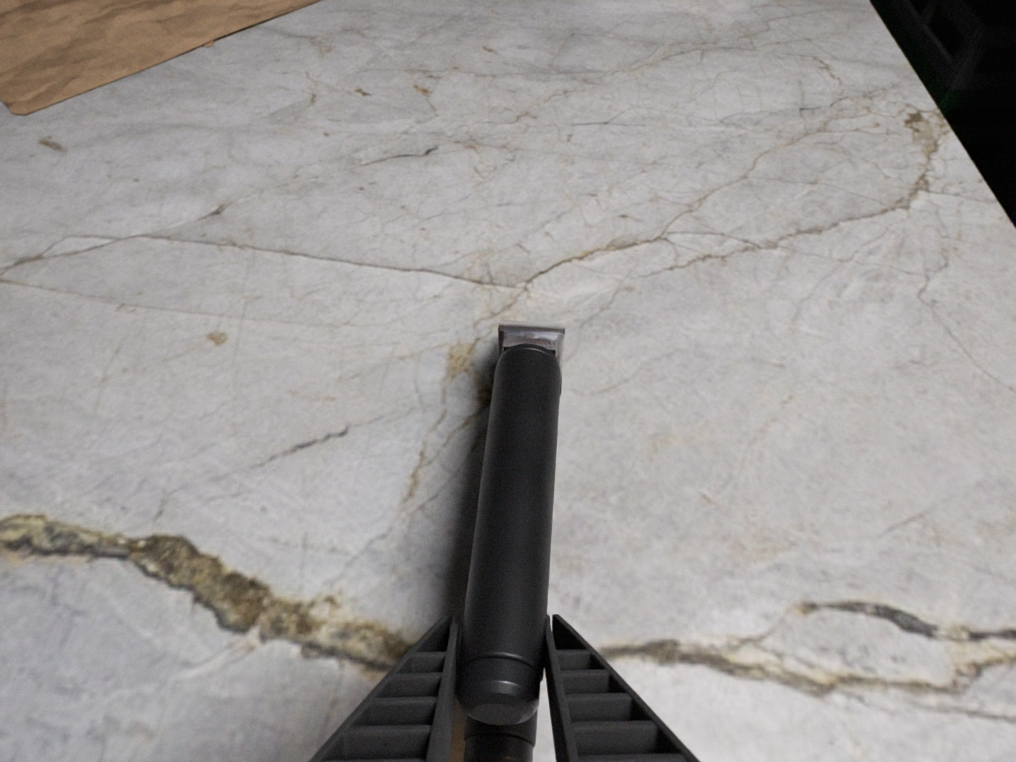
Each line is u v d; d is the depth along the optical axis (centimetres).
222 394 29.8
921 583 24.6
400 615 23.9
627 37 49.6
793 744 21.5
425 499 26.7
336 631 23.6
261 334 32.0
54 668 22.8
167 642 23.4
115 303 33.2
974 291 33.7
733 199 38.1
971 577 24.8
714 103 44.2
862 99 44.5
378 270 34.6
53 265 34.8
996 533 25.8
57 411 29.3
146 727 21.7
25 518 26.2
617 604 24.2
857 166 40.0
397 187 38.8
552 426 20.9
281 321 32.5
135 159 40.4
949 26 117.3
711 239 36.1
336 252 35.4
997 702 22.2
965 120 116.5
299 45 48.8
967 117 116.0
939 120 43.0
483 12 52.0
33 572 24.9
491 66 47.0
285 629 23.6
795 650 23.2
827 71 46.6
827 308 33.0
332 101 44.3
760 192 38.5
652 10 52.2
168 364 30.9
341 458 27.8
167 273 34.5
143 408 29.4
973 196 38.3
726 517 26.2
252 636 23.5
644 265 34.8
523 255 35.3
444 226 36.7
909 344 31.6
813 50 48.4
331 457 27.9
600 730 11.6
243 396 29.8
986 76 103.5
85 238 36.1
